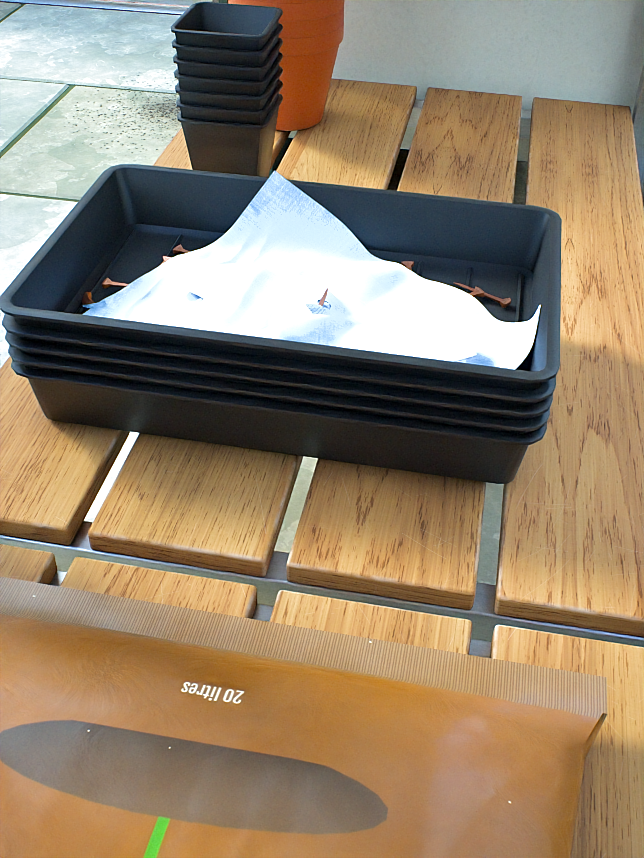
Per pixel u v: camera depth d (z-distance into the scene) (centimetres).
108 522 67.1
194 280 78.4
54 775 44.7
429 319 76.2
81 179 161.7
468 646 59.8
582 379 80.6
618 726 55.6
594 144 116.1
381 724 48.3
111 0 234.4
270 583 66.0
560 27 122.9
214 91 93.5
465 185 107.1
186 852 41.5
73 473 70.8
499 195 105.4
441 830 43.6
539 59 125.8
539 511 68.7
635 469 72.3
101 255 82.5
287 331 70.5
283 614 61.4
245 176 83.8
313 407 68.2
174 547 65.7
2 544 65.5
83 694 48.9
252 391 67.6
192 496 69.2
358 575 64.0
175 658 51.6
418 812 44.2
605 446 74.2
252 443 72.2
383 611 61.7
